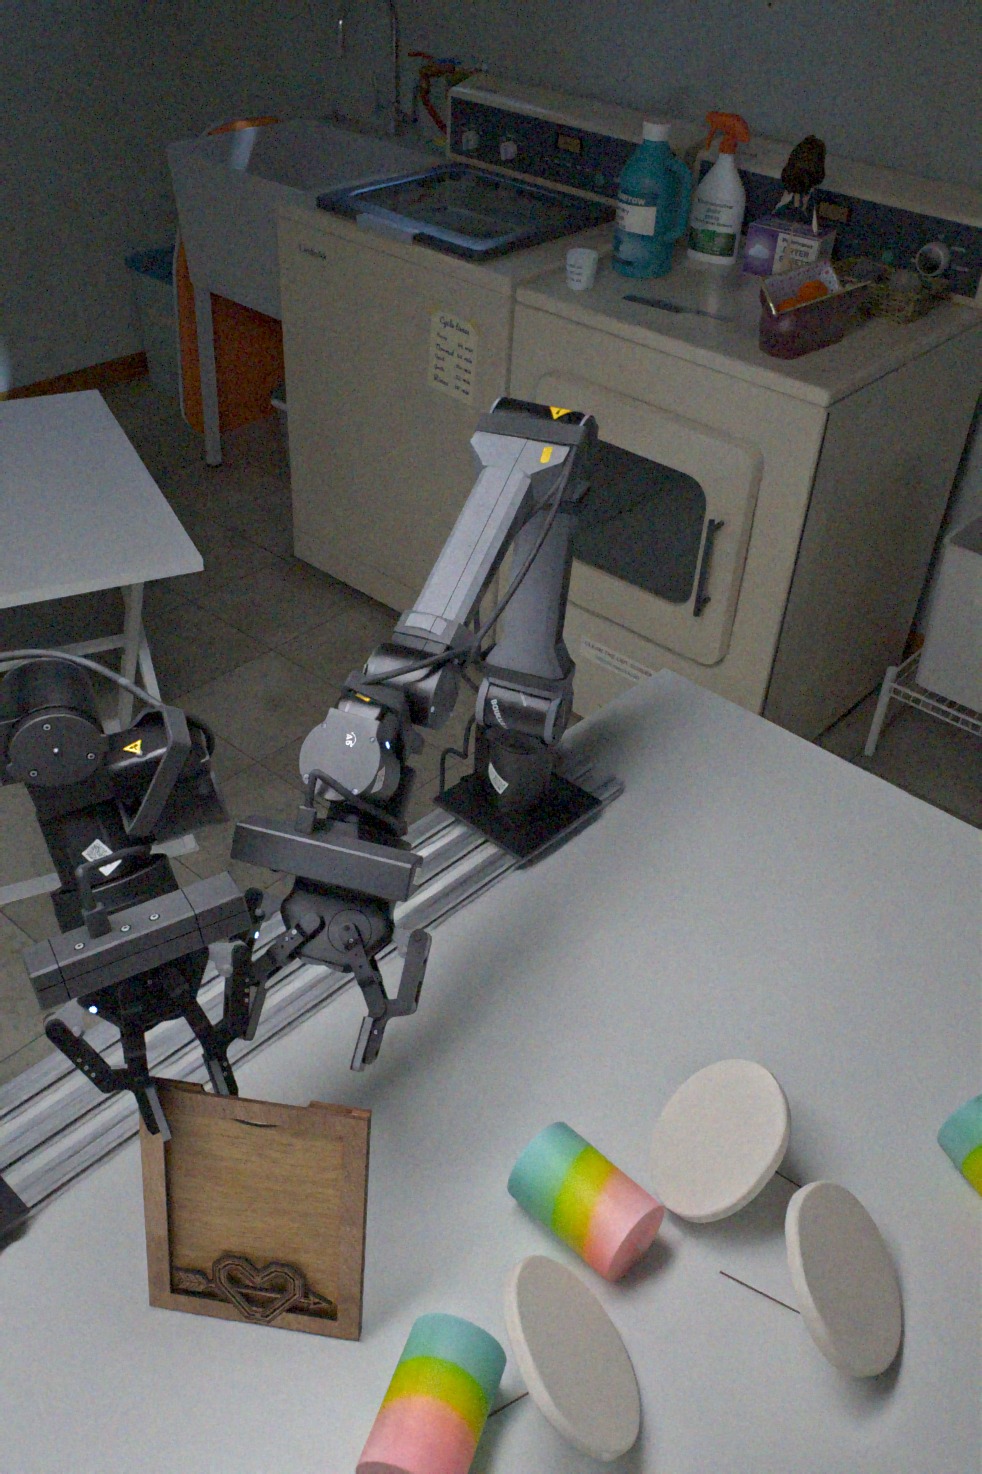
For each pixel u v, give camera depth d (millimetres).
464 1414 827
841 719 2983
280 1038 1127
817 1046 1149
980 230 2429
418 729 2877
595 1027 1153
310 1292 904
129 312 4219
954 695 2698
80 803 770
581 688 2857
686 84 2938
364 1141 835
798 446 2227
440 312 2671
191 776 795
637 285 2519
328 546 3277
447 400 2770
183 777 794
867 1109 1098
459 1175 1029
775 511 2316
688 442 2332
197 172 3244
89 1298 937
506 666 1243
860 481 2413
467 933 1236
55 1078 1066
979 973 1228
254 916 928
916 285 2400
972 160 2607
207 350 3607
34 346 4017
